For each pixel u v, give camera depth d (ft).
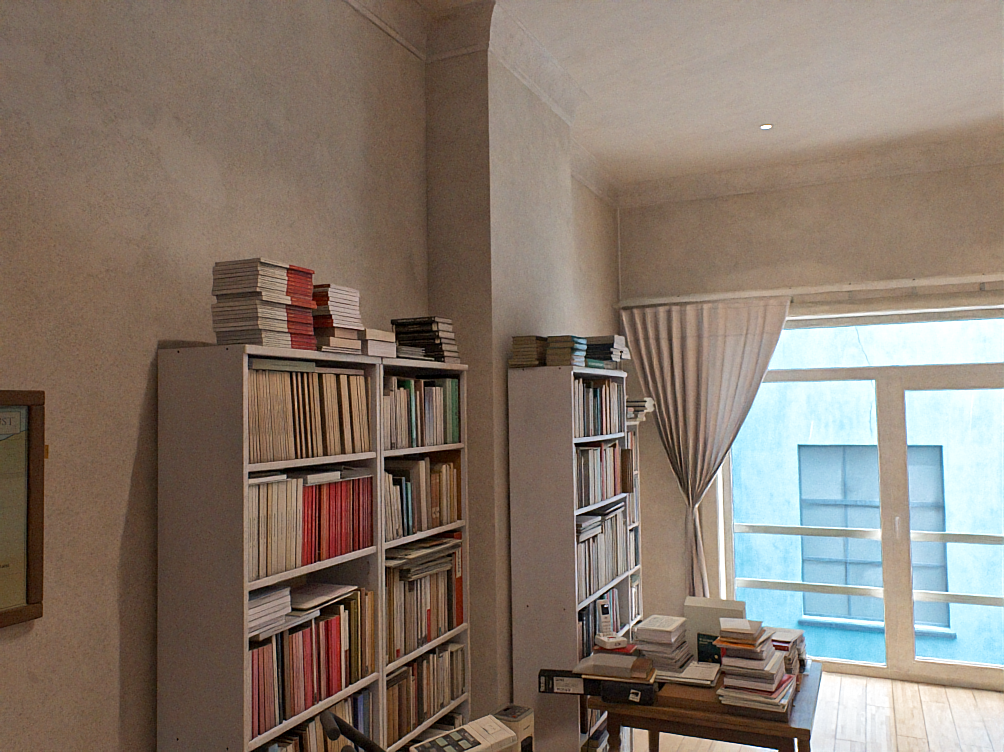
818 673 11.170
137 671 6.774
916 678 17.892
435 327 9.704
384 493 8.508
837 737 14.979
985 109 15.352
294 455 7.233
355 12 10.033
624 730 12.706
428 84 11.556
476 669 10.976
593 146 17.060
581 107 14.831
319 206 9.235
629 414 17.838
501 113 11.549
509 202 11.709
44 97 6.174
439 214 11.421
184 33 7.474
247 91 8.213
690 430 18.951
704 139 16.742
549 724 10.851
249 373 6.735
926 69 13.446
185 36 7.483
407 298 10.944
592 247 18.506
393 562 8.551
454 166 11.347
